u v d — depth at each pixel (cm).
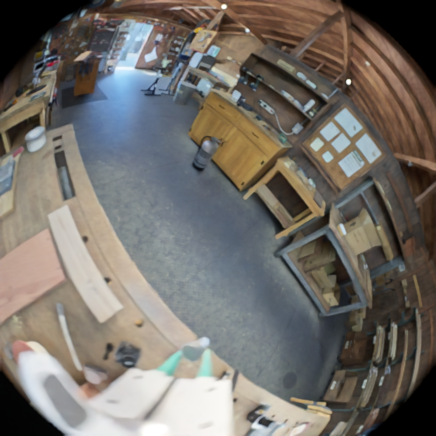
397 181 98.4
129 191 137.4
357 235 122.1
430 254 108.8
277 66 112.2
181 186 172.3
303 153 171.5
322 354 151.7
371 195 132.1
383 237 125.0
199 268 137.5
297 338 147.8
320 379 125.9
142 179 150.9
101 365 18.6
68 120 127.1
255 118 157.5
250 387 29.7
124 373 20.2
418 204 81.2
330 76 281.2
